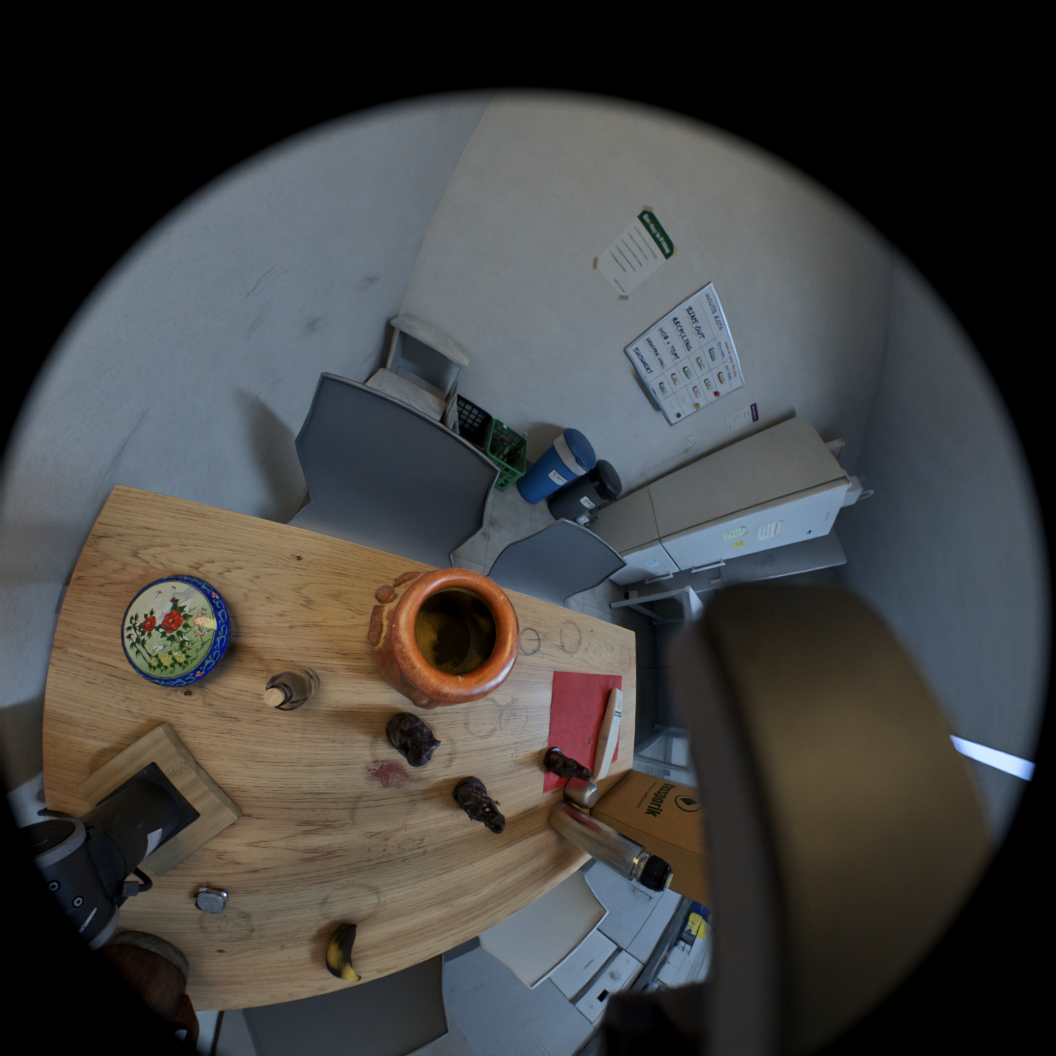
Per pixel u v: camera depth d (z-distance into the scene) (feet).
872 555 2.725
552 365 2.812
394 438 1.024
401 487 1.360
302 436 0.840
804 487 2.289
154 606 0.302
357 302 1.059
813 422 2.180
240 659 0.541
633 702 2.260
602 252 1.116
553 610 1.602
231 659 0.521
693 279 1.123
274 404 1.001
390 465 1.186
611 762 1.859
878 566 2.573
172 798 0.266
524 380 3.122
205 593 0.421
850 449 2.155
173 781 0.289
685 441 3.752
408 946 0.594
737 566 5.024
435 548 1.889
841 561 2.877
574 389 3.203
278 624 0.643
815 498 2.211
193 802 0.314
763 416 2.604
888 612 2.412
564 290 1.662
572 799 1.348
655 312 1.703
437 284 1.572
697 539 4.224
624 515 5.626
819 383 1.528
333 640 0.764
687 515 4.185
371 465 1.163
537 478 4.473
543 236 1.019
